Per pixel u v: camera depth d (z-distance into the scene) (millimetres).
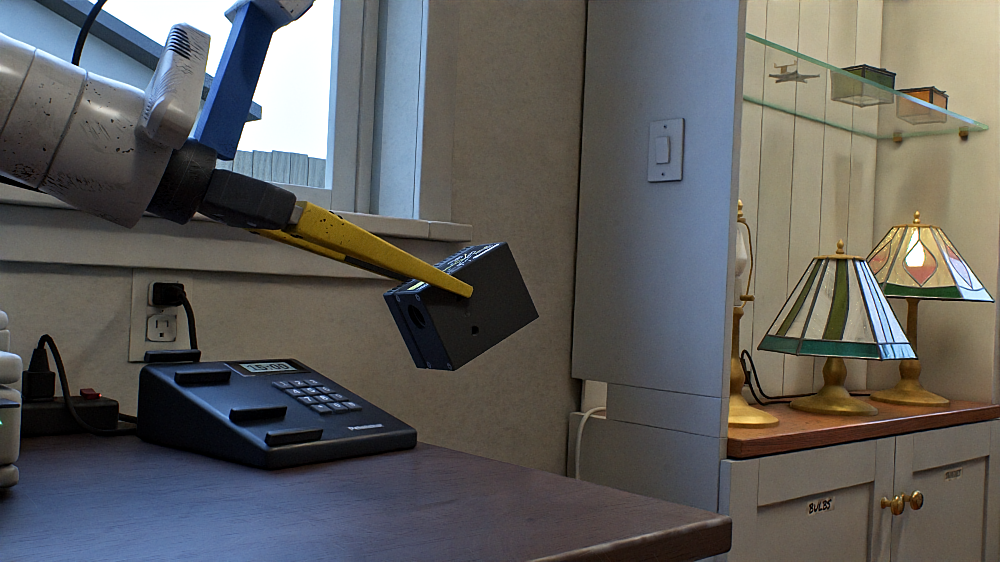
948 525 1826
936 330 2074
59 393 1010
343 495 729
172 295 1045
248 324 1156
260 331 1167
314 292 1218
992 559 1962
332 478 789
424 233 1285
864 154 2148
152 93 506
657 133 1410
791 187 1944
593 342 1494
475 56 1391
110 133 500
